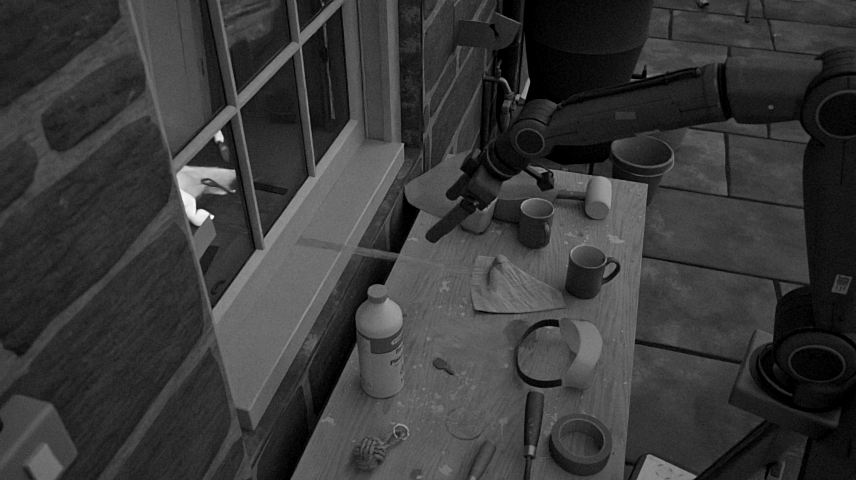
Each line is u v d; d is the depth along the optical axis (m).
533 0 3.008
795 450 2.149
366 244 1.687
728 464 1.669
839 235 1.003
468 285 1.635
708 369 2.391
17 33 0.589
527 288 1.613
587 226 1.797
